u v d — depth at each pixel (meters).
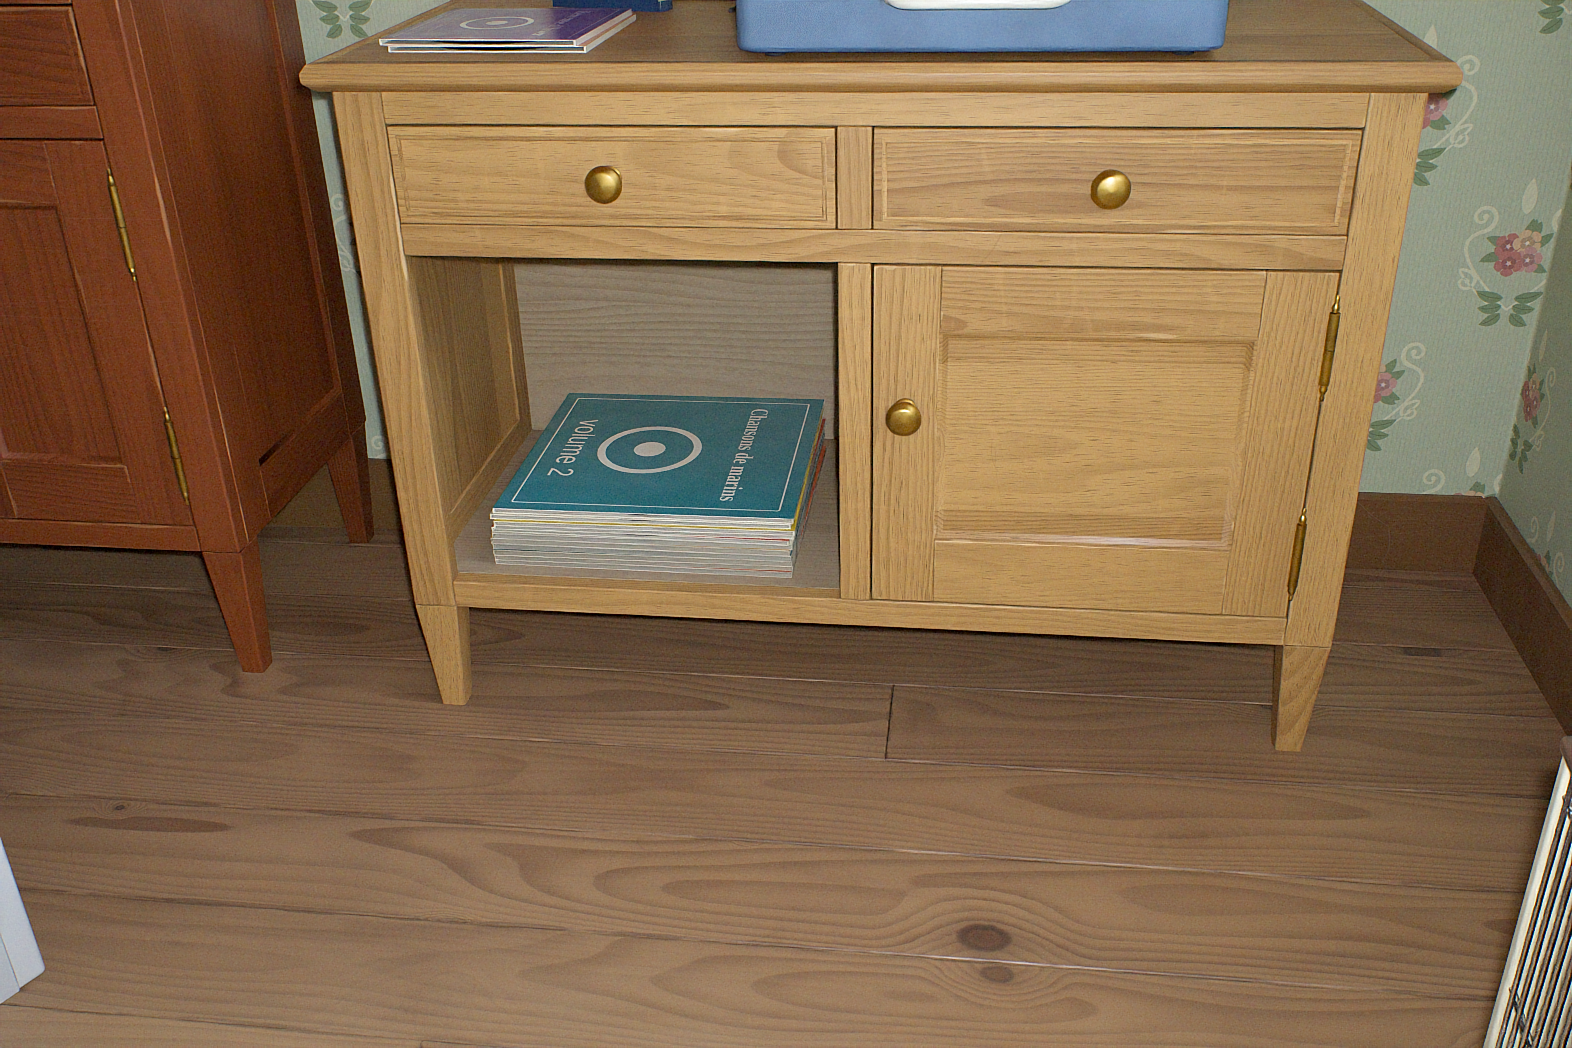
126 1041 1.183
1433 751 1.481
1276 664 1.465
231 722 1.581
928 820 1.404
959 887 1.320
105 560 1.915
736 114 1.254
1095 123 1.218
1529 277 1.641
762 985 1.220
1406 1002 1.186
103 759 1.525
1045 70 1.188
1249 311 1.275
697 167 1.279
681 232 1.308
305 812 1.442
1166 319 1.288
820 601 1.467
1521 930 0.781
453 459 1.592
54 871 1.370
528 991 1.221
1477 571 1.780
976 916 1.287
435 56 1.288
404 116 1.292
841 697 1.592
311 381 1.748
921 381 1.344
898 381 1.347
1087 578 1.416
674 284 1.745
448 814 1.430
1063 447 1.363
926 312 1.313
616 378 1.811
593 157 1.287
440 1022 1.193
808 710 1.572
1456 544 1.783
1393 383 1.717
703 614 1.492
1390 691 1.578
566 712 1.580
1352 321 1.267
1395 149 1.197
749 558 1.502
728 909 1.302
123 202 1.408
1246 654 1.650
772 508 1.497
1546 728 1.511
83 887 1.349
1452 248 1.637
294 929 1.293
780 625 1.730
